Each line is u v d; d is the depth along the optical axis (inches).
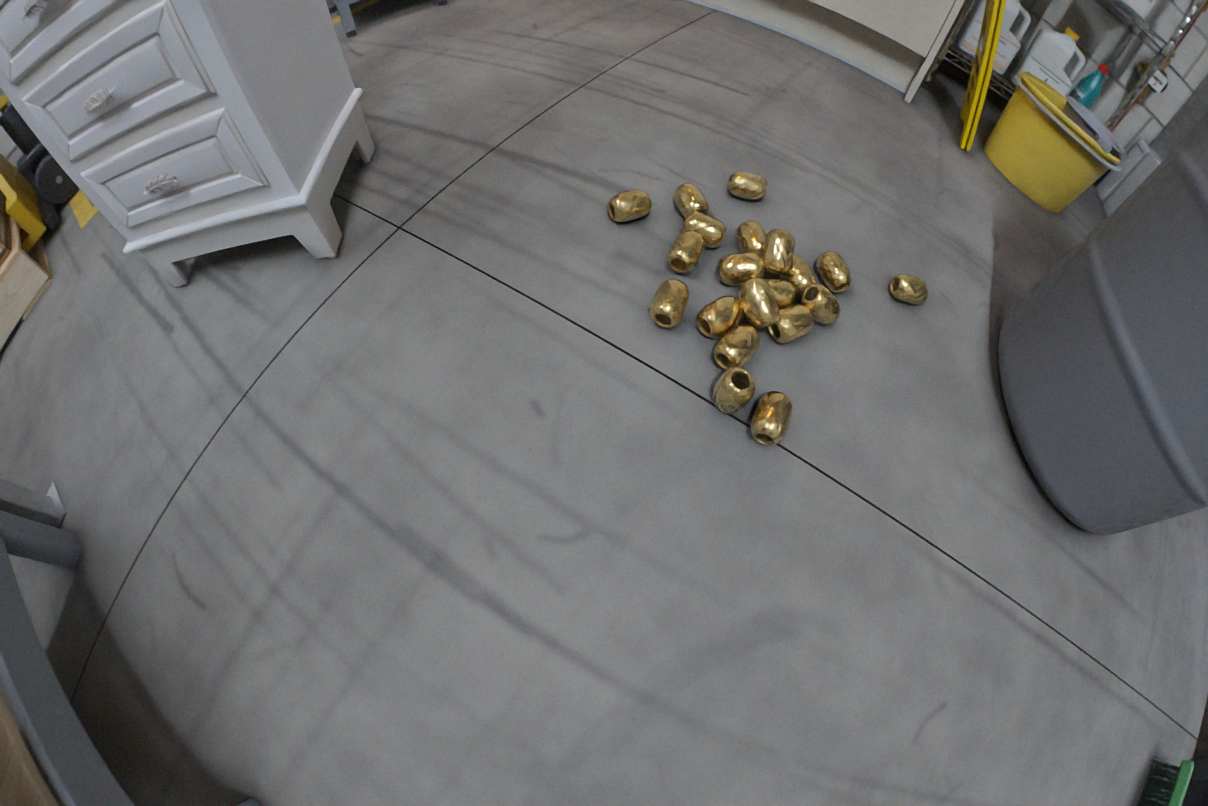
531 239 25.59
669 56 35.80
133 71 9.74
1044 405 19.00
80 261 25.11
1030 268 28.86
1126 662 16.34
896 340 24.41
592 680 17.21
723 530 19.87
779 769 15.74
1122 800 11.91
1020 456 21.95
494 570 18.75
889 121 34.92
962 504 20.68
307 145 19.56
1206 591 17.61
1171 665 15.57
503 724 16.27
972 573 19.21
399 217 26.09
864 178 30.34
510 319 23.44
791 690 17.17
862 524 20.15
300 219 21.13
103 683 13.79
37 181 23.33
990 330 25.51
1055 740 15.00
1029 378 20.13
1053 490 19.35
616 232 26.07
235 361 21.83
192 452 19.62
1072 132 24.76
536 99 31.60
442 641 17.44
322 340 22.55
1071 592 18.59
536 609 18.23
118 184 14.43
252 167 16.86
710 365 22.97
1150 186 11.09
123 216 16.39
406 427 20.95
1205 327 8.57
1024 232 30.83
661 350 23.15
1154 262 10.97
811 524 20.09
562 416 21.55
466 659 17.23
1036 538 19.95
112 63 8.87
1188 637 16.22
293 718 15.32
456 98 31.61
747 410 22.13
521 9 39.92
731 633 18.14
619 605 18.47
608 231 26.08
